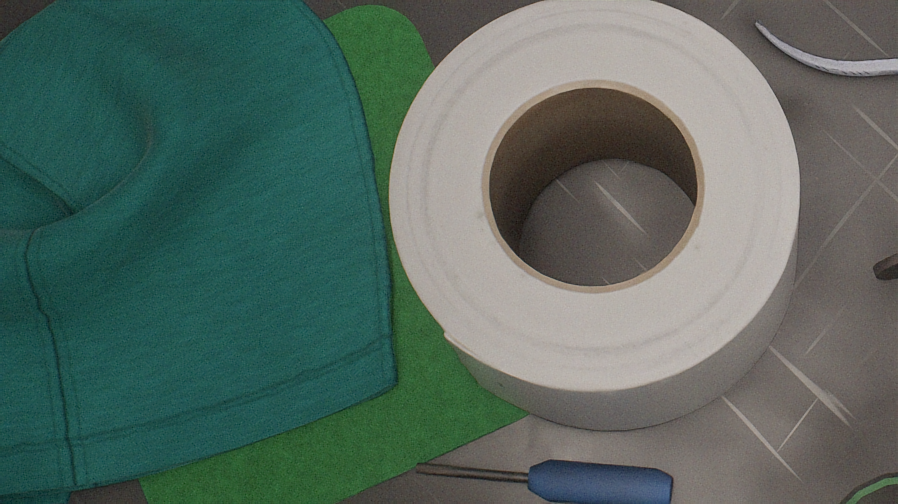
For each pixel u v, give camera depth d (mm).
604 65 801
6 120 870
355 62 910
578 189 898
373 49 912
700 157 792
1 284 844
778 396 874
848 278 888
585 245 891
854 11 922
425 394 869
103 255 847
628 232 893
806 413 872
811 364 878
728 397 873
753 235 784
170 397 862
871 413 872
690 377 791
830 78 914
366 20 916
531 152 840
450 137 791
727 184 789
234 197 880
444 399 868
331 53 905
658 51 804
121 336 869
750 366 869
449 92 796
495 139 791
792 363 878
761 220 786
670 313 775
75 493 857
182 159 853
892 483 861
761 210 787
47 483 848
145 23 888
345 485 857
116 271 857
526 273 777
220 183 874
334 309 872
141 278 866
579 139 862
